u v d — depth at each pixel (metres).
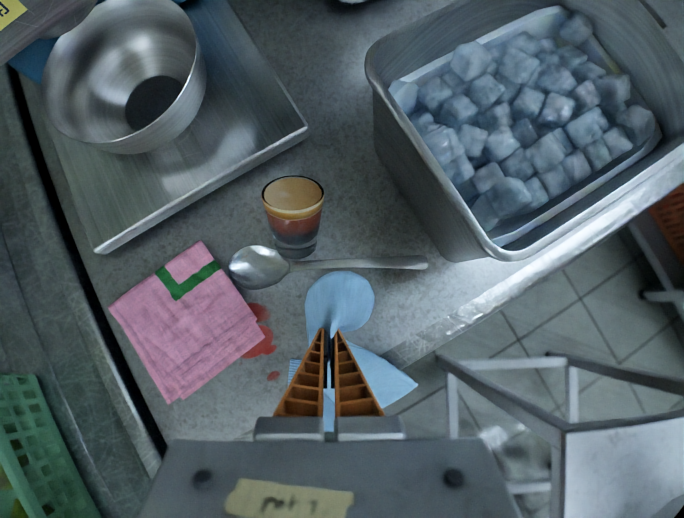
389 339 0.334
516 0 0.265
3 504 0.328
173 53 0.335
